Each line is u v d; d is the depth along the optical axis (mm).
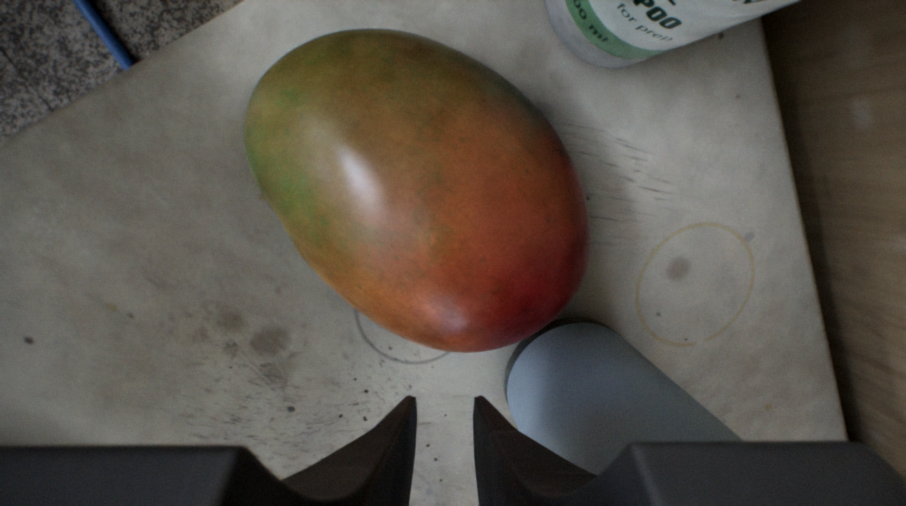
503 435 103
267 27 214
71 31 888
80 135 217
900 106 225
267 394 278
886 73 224
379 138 155
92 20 866
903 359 305
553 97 245
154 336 255
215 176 232
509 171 165
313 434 292
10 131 928
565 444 194
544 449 94
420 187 158
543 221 175
